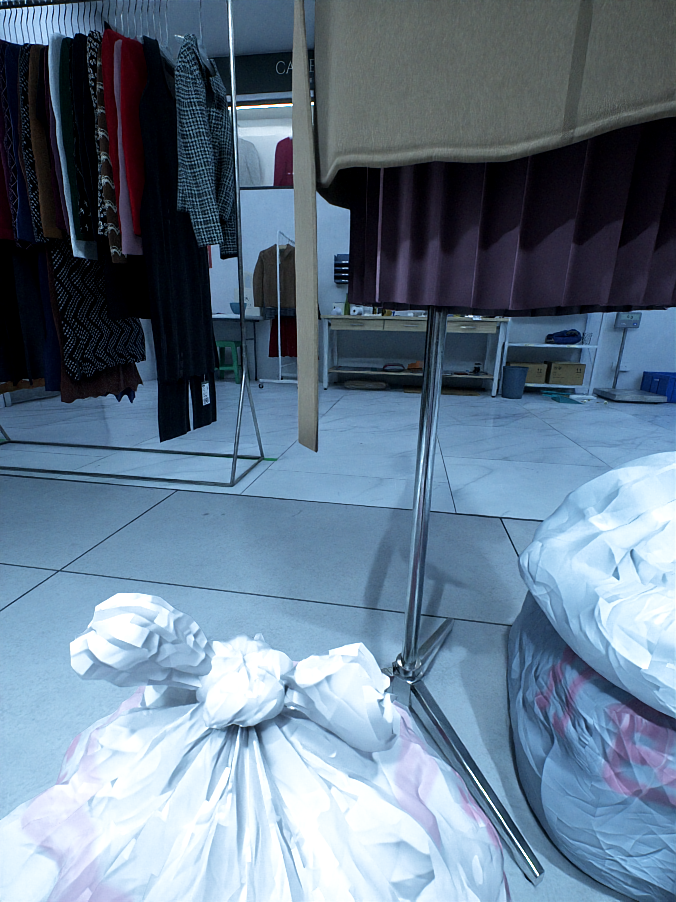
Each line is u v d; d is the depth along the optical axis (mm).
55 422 2675
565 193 359
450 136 337
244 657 300
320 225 4592
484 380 4675
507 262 385
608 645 401
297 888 241
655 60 289
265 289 4198
